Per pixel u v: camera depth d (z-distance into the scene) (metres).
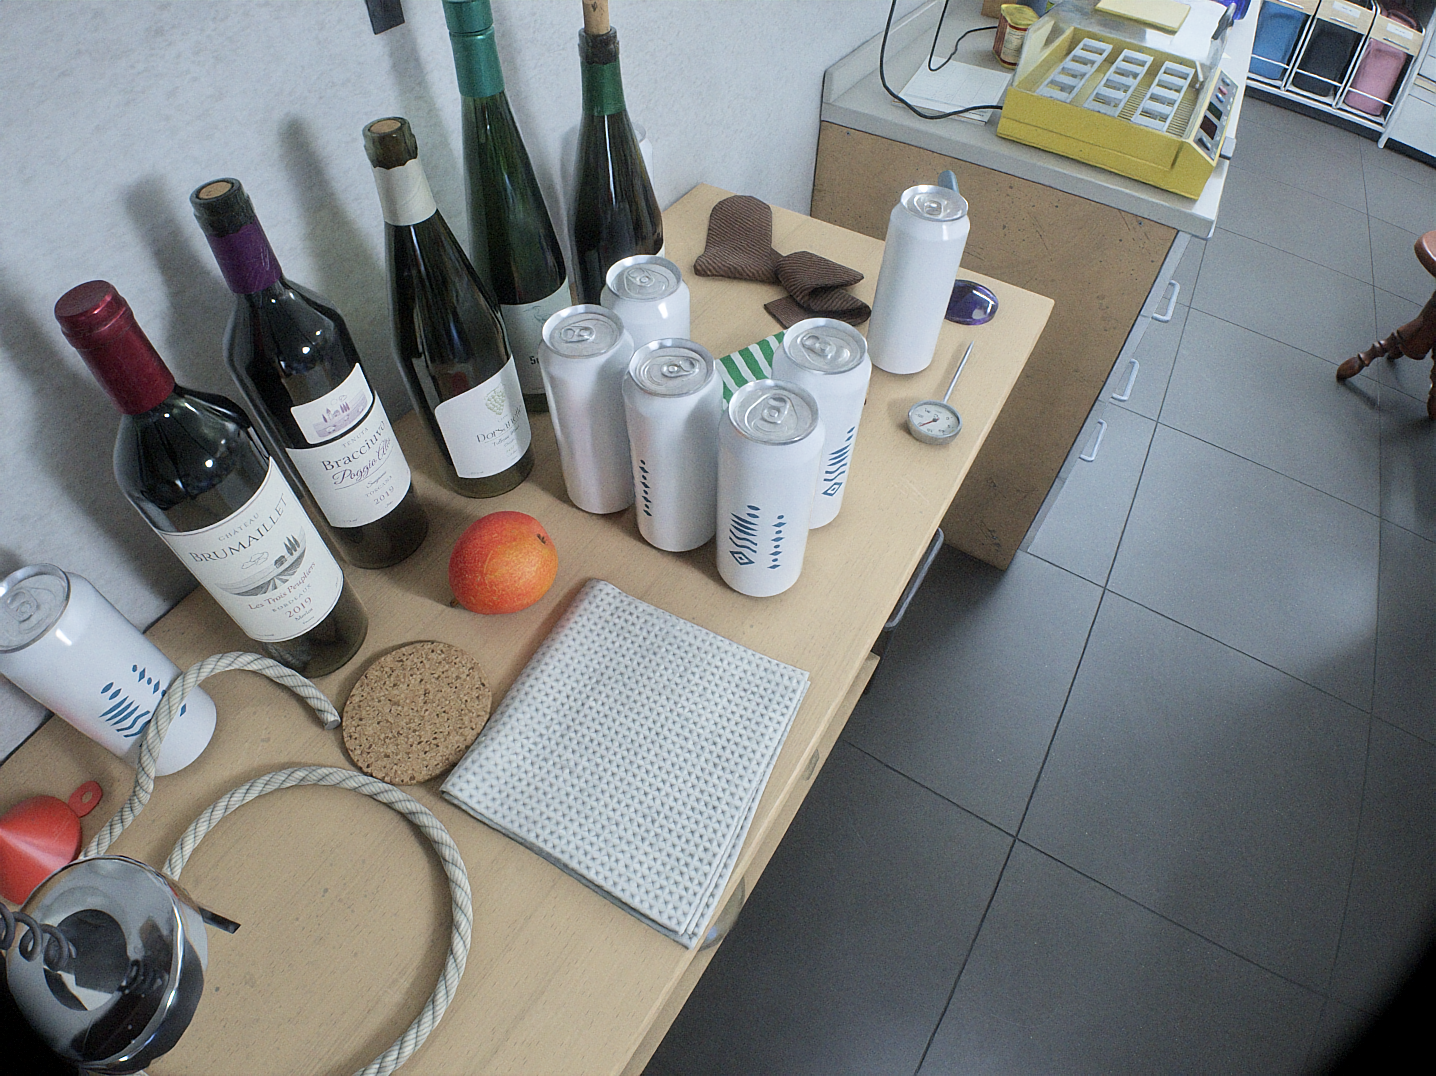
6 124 0.338
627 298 0.526
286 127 0.482
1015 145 1.083
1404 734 1.354
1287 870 1.205
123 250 0.423
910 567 0.577
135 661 0.407
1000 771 1.350
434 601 0.556
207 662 0.451
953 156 1.113
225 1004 0.378
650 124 0.828
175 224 0.445
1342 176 2.937
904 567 0.576
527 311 0.599
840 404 0.490
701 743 0.481
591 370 0.492
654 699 0.500
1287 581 1.608
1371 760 1.325
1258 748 1.358
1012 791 1.325
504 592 0.501
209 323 0.494
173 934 0.140
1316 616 1.546
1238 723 1.394
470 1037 0.375
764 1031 1.085
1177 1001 1.083
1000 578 1.625
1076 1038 1.060
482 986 0.393
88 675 0.376
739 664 0.517
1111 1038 1.056
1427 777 1.289
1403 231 2.659
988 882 1.224
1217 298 2.309
